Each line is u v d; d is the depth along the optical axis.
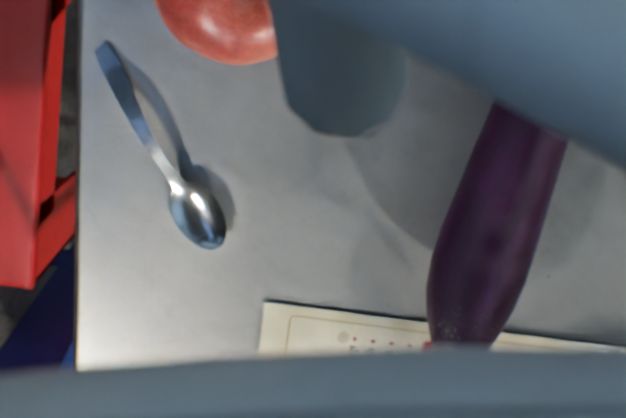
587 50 0.059
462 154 0.729
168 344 0.762
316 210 0.739
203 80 0.720
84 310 0.758
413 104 0.721
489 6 0.058
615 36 0.059
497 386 0.051
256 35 0.641
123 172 0.735
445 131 0.725
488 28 0.059
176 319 0.758
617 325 0.755
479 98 0.720
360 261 0.747
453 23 0.059
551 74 0.060
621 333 0.756
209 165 0.733
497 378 0.051
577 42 0.059
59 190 1.132
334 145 0.728
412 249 0.744
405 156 0.729
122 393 0.052
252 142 0.729
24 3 1.012
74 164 1.516
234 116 0.725
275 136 0.728
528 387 0.050
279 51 0.077
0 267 1.072
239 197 0.737
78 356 0.766
